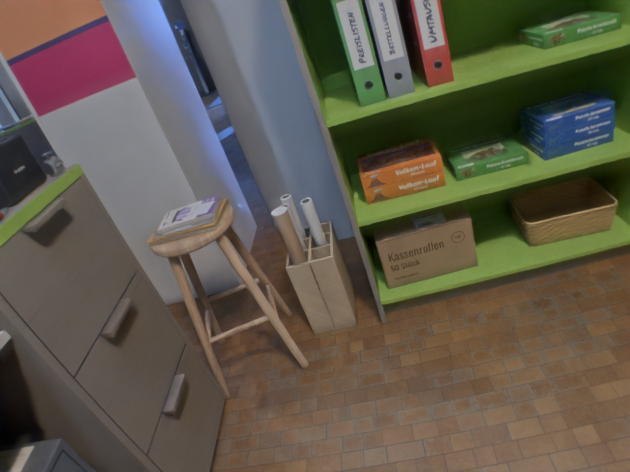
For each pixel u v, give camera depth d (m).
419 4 1.075
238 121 2.045
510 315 1.429
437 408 1.227
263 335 1.750
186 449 1.170
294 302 1.872
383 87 1.317
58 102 1.626
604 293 1.367
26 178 0.918
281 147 1.971
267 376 1.550
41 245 0.861
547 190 1.633
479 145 1.478
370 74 1.175
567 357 1.220
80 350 0.892
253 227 2.531
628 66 1.218
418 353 1.424
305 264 1.481
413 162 1.372
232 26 1.704
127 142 1.713
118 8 1.551
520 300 1.469
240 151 4.075
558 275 1.506
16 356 0.791
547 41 1.167
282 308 1.760
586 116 1.263
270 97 1.838
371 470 1.130
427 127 1.594
